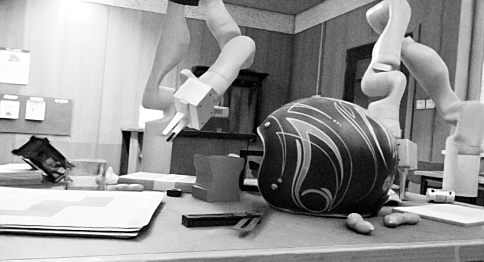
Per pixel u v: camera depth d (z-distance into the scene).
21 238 0.500
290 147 0.753
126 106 4.753
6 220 0.541
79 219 0.574
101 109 4.658
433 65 1.205
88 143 4.620
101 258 0.440
